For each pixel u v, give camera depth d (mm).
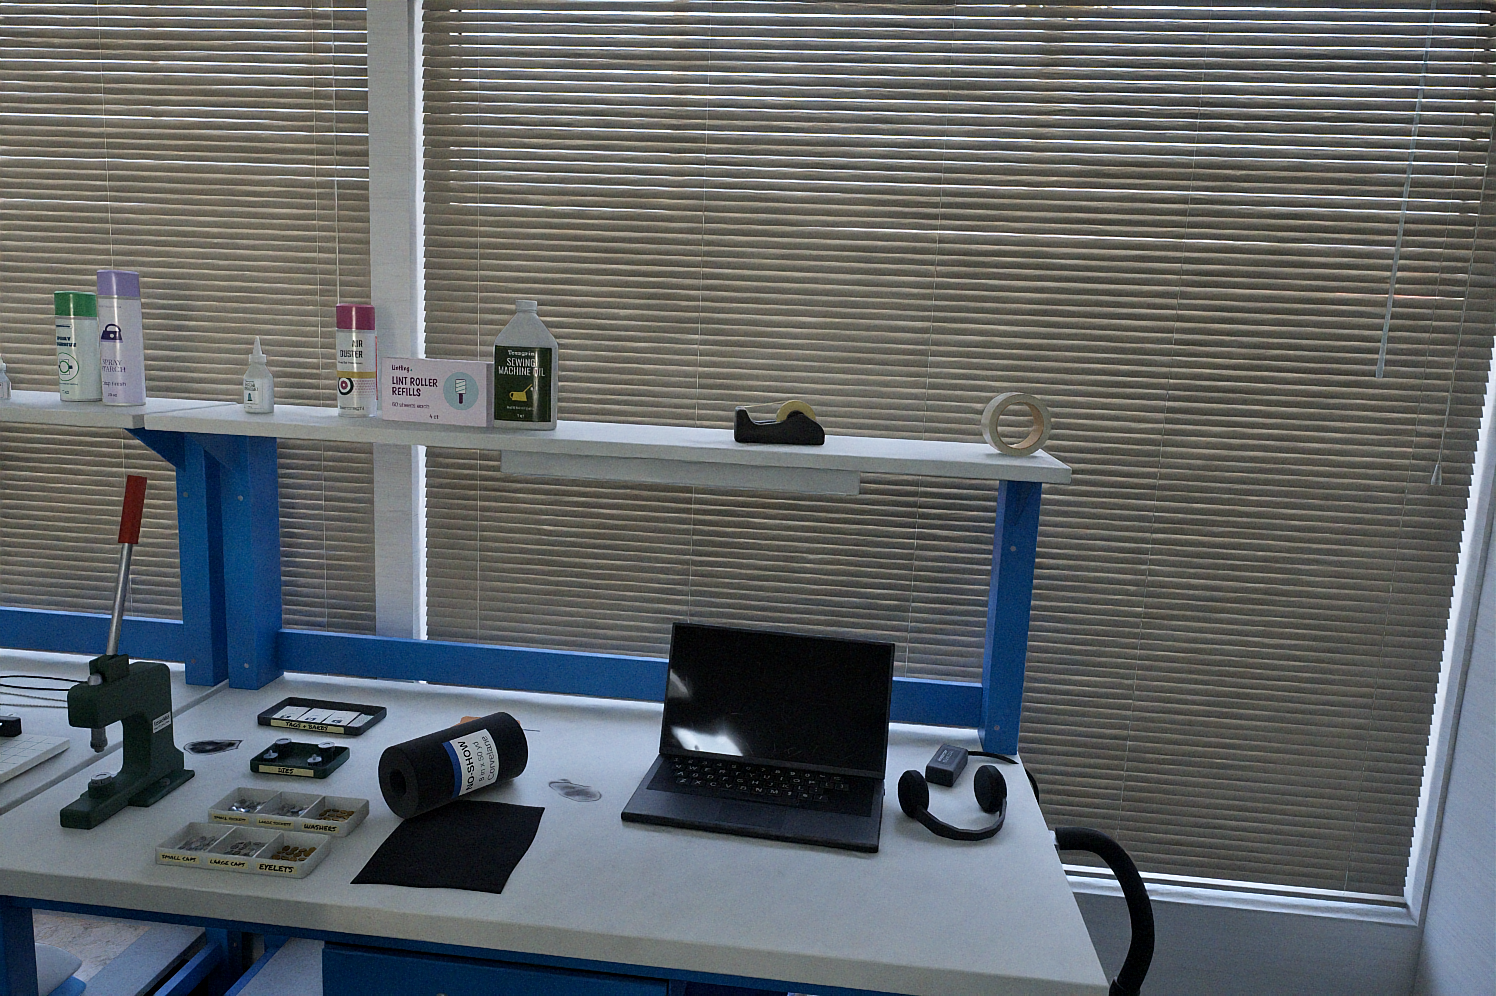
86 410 1708
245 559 1911
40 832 1400
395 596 2062
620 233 1944
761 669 1710
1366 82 1756
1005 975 1182
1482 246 1778
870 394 1934
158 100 1997
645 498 2015
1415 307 1804
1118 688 1971
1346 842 1976
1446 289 1798
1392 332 1822
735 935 1235
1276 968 1984
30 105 2031
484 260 1982
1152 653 1958
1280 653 1930
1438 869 1902
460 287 1989
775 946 1217
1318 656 1923
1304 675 1932
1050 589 1955
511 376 1691
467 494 2056
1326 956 1969
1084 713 1988
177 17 1962
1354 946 1960
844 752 1666
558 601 2071
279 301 2033
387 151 1919
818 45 1846
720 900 1309
